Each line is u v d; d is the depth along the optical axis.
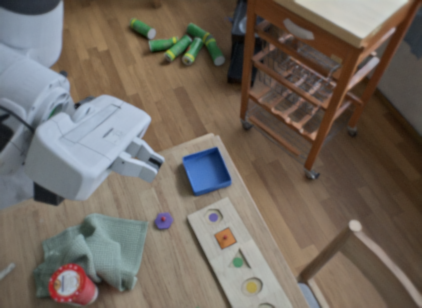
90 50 2.277
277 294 0.747
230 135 1.891
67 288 0.670
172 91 2.069
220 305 0.748
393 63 1.809
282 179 1.742
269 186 1.724
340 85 1.202
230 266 0.786
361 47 1.048
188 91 2.065
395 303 0.771
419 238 1.566
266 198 1.691
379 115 1.929
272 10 1.222
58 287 0.672
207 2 2.499
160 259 0.803
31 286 0.781
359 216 1.629
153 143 1.880
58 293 0.666
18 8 0.377
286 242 1.576
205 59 2.200
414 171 1.742
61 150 0.332
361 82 2.059
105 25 2.403
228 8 2.457
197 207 0.867
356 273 1.496
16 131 0.371
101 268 0.745
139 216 0.860
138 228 0.841
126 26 2.391
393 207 1.647
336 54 1.134
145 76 2.140
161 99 2.040
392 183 1.711
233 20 1.958
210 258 0.791
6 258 0.816
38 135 0.331
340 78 1.183
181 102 2.023
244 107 1.764
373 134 1.865
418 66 1.668
